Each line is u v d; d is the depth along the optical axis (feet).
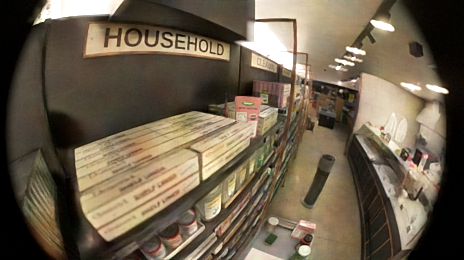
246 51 3.874
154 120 2.125
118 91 1.502
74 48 0.778
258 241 2.774
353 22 2.549
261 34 7.188
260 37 7.862
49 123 0.735
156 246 1.078
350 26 2.916
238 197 2.375
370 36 2.355
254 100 2.247
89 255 0.388
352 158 9.717
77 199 0.782
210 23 1.740
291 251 2.374
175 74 2.219
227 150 1.664
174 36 1.891
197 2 1.331
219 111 2.963
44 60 0.468
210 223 1.832
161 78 2.022
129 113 1.729
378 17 1.404
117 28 1.123
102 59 1.163
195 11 1.376
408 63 2.182
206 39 2.467
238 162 1.876
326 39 5.263
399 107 6.892
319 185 6.250
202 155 1.300
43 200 0.358
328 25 3.672
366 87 9.112
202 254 1.893
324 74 21.169
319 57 9.803
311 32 5.053
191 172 1.222
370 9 1.367
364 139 9.410
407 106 6.069
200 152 1.304
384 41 2.337
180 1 1.147
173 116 2.219
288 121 3.478
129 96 1.664
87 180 0.680
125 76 1.523
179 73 2.280
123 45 1.302
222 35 2.408
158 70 1.931
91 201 0.551
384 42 2.398
